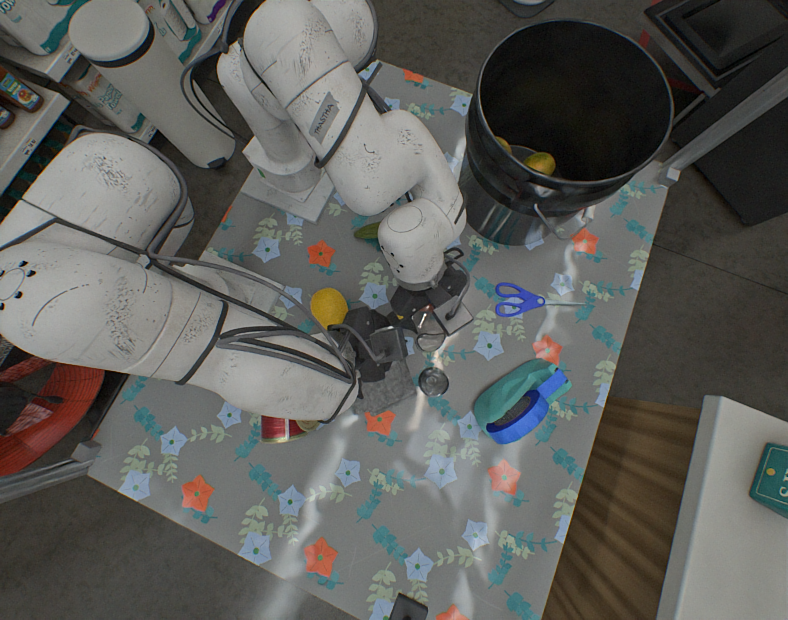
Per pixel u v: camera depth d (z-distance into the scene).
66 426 1.281
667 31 1.489
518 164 0.448
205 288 0.293
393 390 0.610
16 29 1.080
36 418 1.235
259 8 0.258
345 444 0.629
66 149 0.241
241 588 1.276
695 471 0.533
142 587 1.278
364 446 0.628
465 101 0.791
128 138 0.266
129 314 0.206
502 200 0.551
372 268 0.703
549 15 1.862
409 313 0.500
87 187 0.236
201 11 1.635
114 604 1.266
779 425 0.530
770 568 0.488
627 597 0.590
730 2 1.530
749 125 1.378
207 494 0.611
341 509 0.605
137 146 0.263
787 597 0.480
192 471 0.620
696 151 0.673
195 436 0.633
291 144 0.611
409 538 0.595
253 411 0.279
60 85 1.339
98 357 0.204
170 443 0.630
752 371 1.445
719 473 0.515
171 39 1.545
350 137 0.298
